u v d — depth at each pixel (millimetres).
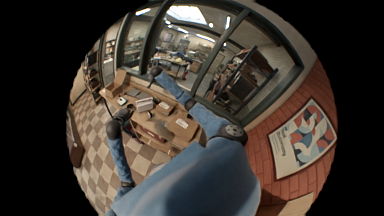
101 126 754
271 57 687
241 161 132
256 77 1085
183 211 51
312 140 135
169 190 68
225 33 256
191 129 657
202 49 4468
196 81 599
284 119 449
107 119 914
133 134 243
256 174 508
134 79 637
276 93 474
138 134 900
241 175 110
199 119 358
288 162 284
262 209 173
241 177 108
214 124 280
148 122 598
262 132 673
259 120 729
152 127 594
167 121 696
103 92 401
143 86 696
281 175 286
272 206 155
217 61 5140
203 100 791
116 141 159
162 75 319
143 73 618
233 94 1104
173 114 770
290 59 286
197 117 367
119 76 471
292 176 194
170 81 356
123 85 627
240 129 245
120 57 387
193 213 53
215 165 107
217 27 1276
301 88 250
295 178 166
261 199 303
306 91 195
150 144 974
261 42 857
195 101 446
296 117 319
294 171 201
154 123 622
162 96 763
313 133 135
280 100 484
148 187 92
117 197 77
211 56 422
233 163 118
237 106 1420
